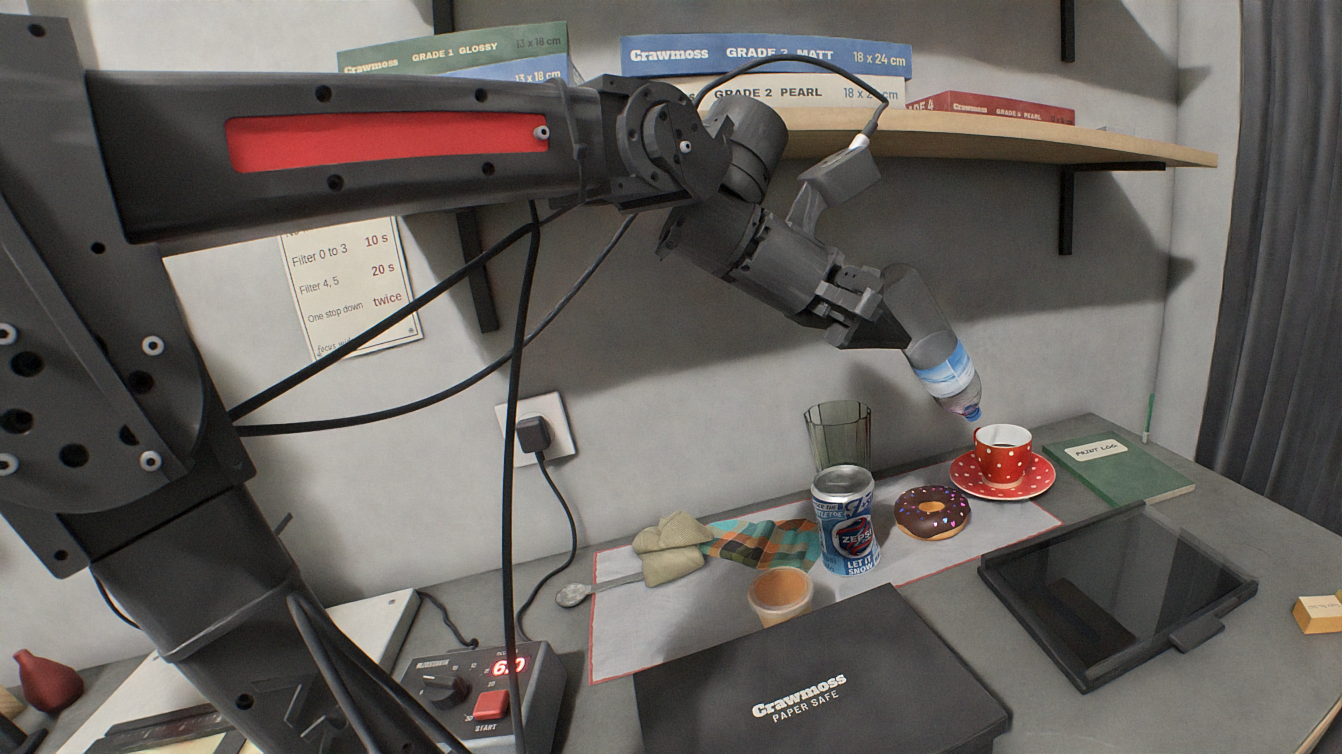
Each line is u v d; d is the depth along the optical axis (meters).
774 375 0.691
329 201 0.105
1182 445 1.061
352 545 0.463
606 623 0.502
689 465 0.675
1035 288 0.848
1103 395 1.023
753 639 0.412
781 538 0.645
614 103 0.207
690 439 0.663
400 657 0.414
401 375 0.450
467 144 0.146
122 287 0.051
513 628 0.200
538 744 0.330
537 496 0.582
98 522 0.053
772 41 0.360
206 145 0.067
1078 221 0.841
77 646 0.246
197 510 0.077
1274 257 0.709
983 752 0.356
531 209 0.228
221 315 0.309
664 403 0.630
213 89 0.064
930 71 0.632
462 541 0.544
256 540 0.093
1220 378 0.903
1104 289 0.925
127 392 0.054
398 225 0.400
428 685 0.314
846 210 0.655
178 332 0.065
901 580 0.581
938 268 0.751
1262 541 0.607
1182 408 1.041
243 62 0.245
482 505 0.546
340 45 0.297
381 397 0.444
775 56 0.289
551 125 0.178
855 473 0.583
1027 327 0.869
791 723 0.337
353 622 0.418
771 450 0.727
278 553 0.101
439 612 0.488
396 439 0.466
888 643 0.410
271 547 0.098
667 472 0.662
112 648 0.277
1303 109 0.607
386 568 0.495
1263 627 0.474
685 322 0.609
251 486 0.371
